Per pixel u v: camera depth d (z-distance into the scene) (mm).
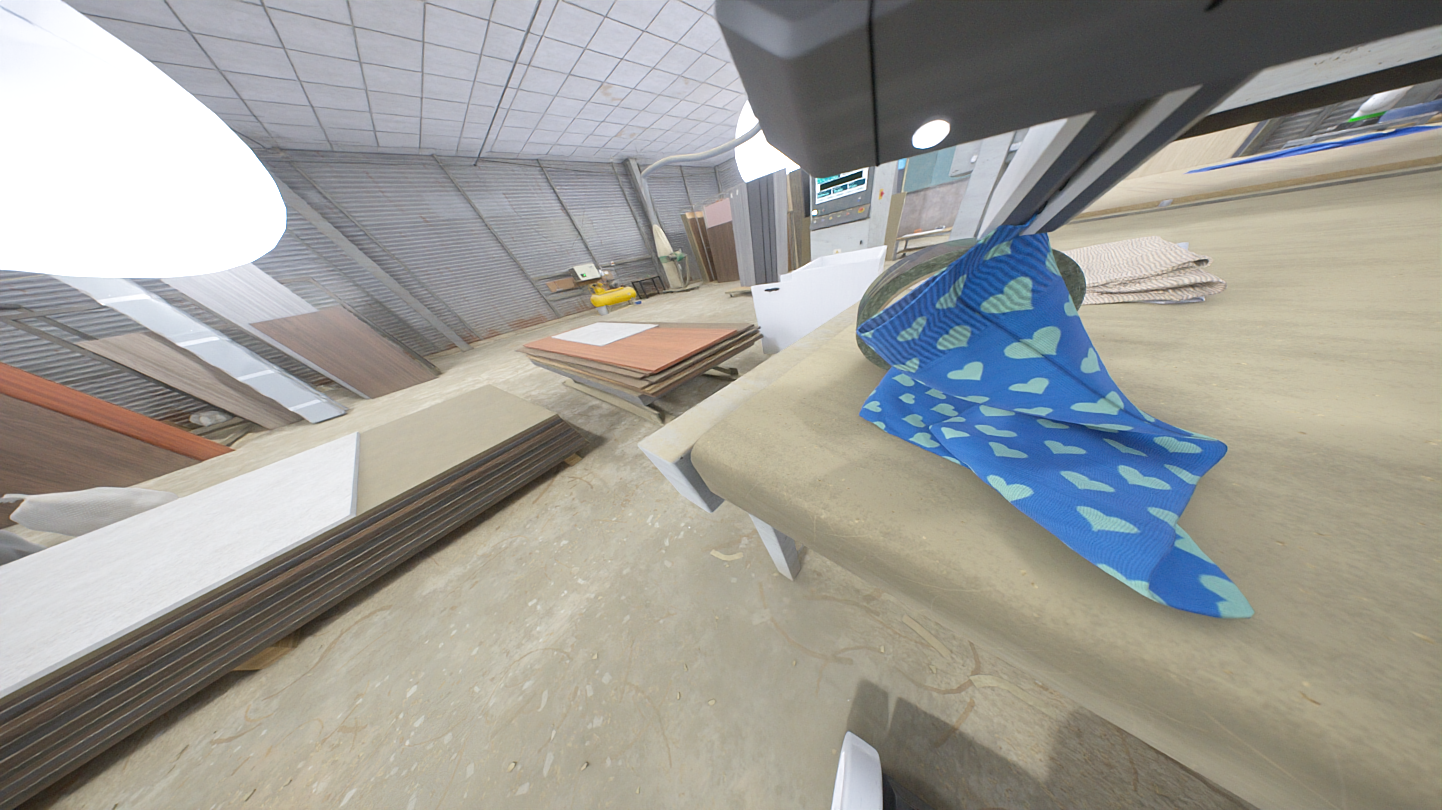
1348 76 500
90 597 739
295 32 2624
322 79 3156
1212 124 678
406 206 5114
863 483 126
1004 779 440
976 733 483
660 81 4468
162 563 810
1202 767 80
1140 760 432
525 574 931
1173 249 243
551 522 1116
